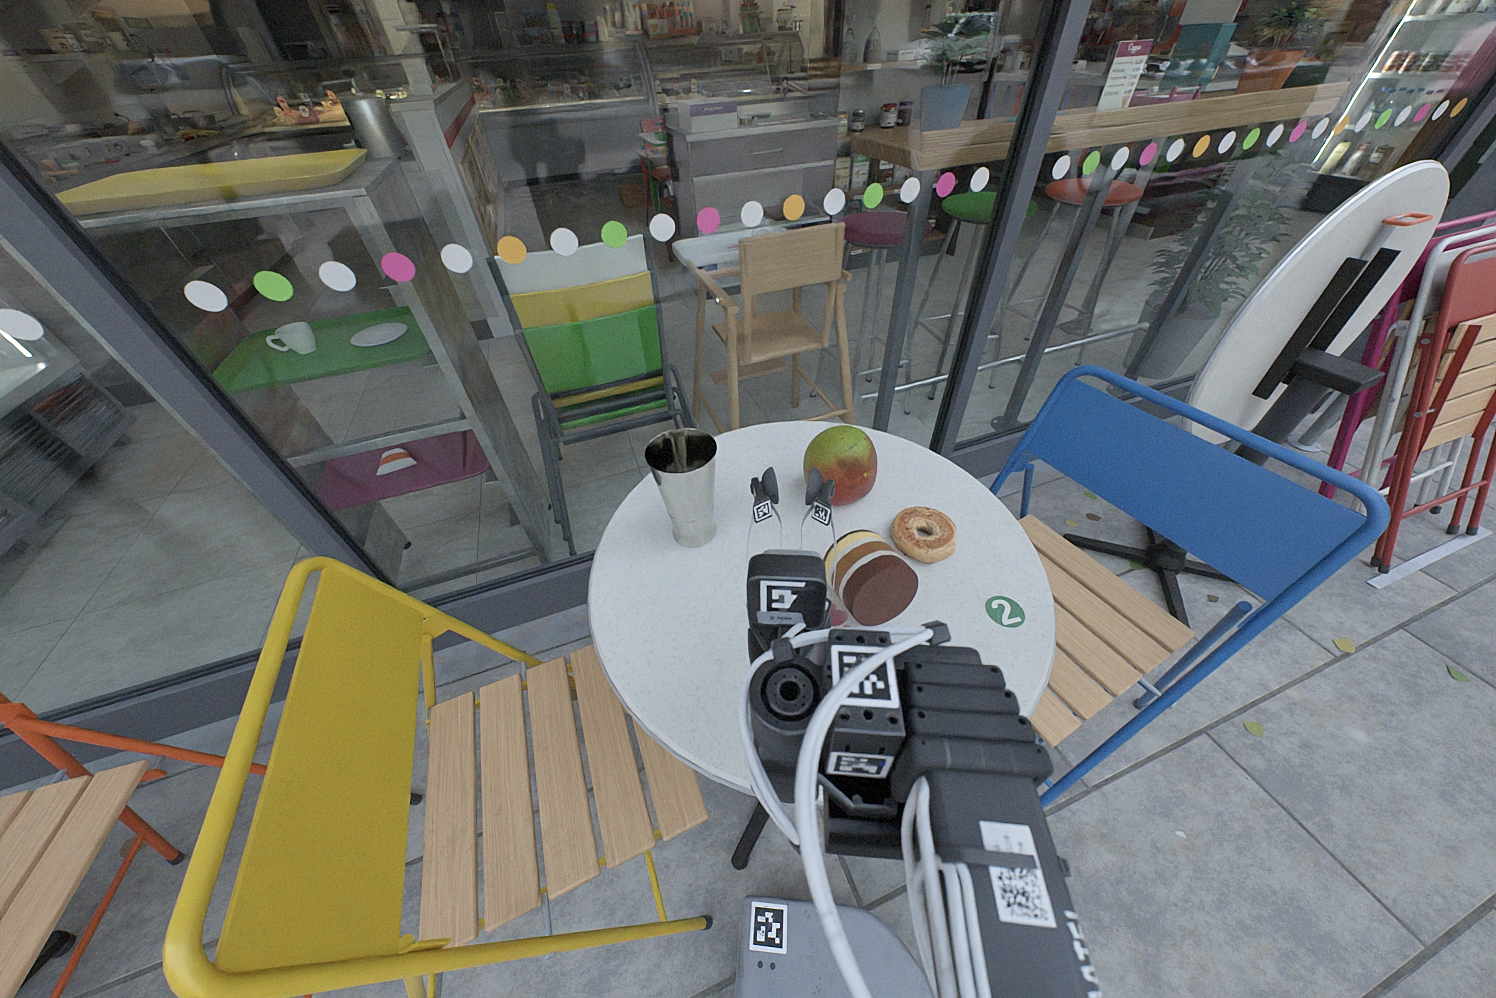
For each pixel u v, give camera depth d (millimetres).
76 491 2013
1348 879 947
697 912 955
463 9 6762
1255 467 674
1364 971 856
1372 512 589
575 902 974
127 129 3051
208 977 335
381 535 1535
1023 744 214
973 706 231
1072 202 1892
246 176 951
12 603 1596
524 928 949
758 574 318
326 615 576
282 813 429
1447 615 1339
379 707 570
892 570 525
